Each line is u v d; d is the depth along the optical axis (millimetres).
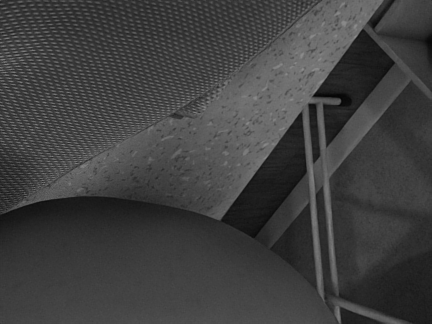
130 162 310
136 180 324
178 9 226
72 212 68
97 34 218
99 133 264
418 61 1921
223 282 64
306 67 324
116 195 325
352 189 2430
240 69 275
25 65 213
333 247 2141
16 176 263
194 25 236
